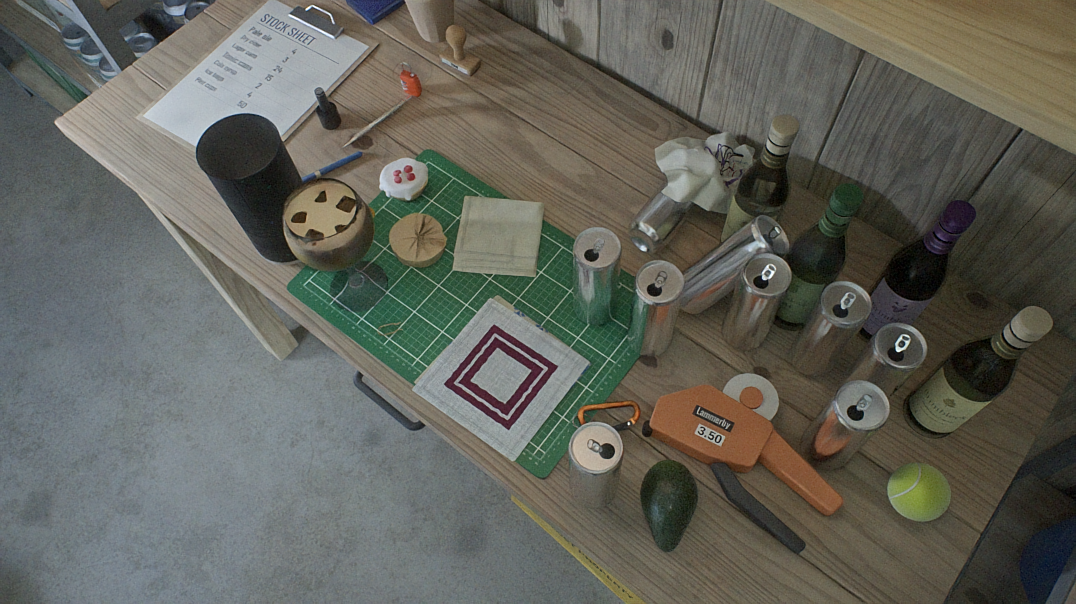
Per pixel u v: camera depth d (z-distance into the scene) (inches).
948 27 26.93
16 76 92.16
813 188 46.76
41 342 81.25
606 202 46.18
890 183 42.60
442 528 71.72
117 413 77.57
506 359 41.68
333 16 53.47
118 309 82.71
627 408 40.53
